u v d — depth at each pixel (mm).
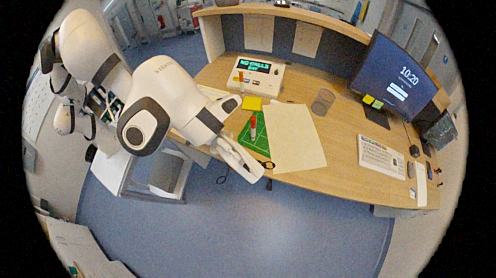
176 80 173
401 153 386
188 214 972
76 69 78
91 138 317
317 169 409
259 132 490
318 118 515
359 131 473
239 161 187
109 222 809
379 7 804
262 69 576
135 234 809
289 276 648
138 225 867
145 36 3347
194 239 858
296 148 449
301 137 471
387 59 271
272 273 683
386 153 385
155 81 157
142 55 2986
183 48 2658
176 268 685
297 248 786
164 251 766
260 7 396
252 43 739
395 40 876
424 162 311
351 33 311
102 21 583
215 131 221
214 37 673
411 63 187
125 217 887
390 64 276
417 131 436
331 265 632
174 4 2369
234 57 786
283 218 937
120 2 1723
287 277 645
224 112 231
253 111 544
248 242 850
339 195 354
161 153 1005
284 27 574
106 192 1002
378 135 454
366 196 332
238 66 601
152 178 893
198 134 212
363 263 526
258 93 577
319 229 847
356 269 515
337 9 2354
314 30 516
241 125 512
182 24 2785
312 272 633
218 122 219
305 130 485
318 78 657
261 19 576
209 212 986
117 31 3113
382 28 1068
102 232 704
